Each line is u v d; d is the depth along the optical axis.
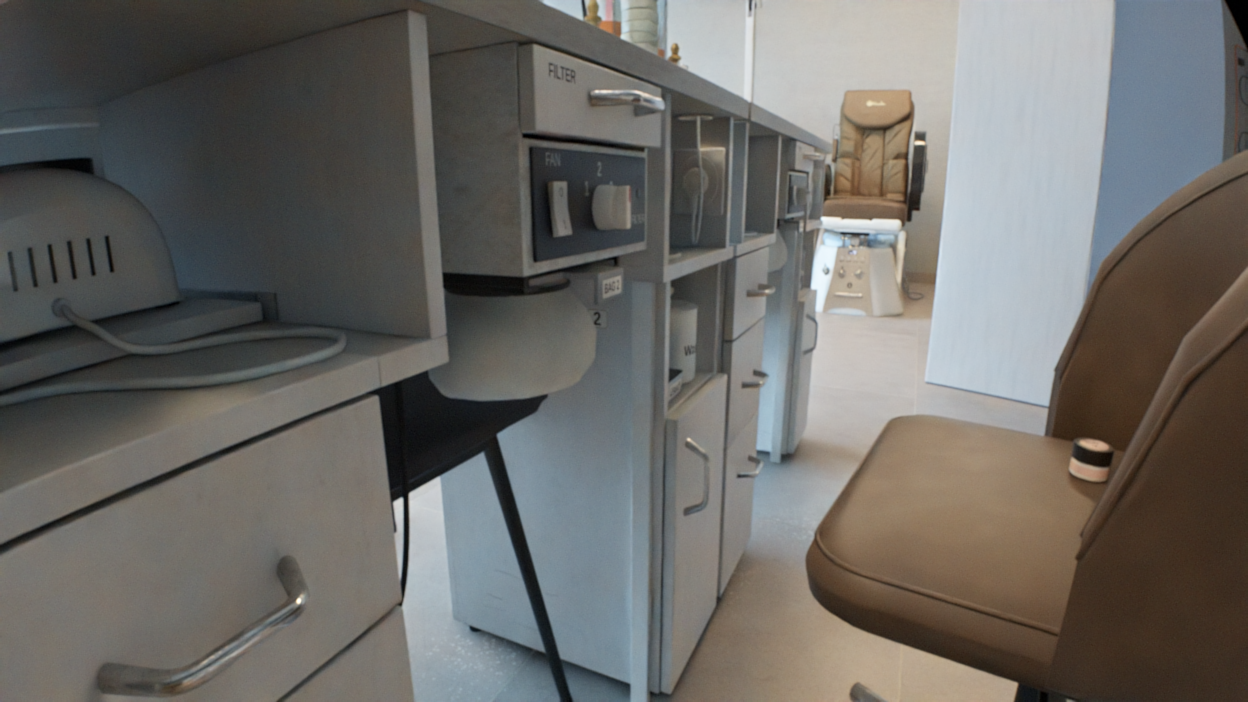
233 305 0.453
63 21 0.273
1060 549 0.458
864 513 0.538
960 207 2.258
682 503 0.930
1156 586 0.323
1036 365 2.195
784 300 1.768
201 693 0.280
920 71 5.080
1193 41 1.484
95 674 0.233
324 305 0.437
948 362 2.412
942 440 0.669
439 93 0.478
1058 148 1.993
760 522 1.563
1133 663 0.344
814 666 1.088
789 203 1.382
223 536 0.284
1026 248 2.136
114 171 0.530
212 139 0.451
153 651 0.256
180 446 0.260
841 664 1.090
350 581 0.361
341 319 0.432
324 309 0.438
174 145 0.476
